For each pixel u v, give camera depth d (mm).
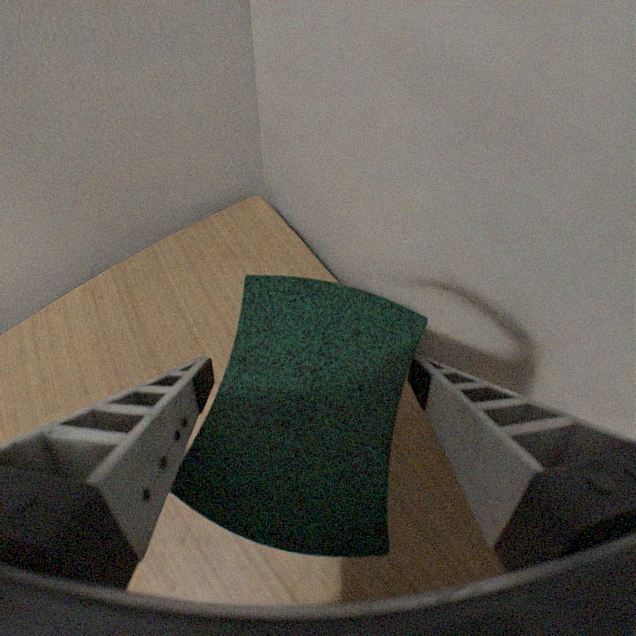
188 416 81
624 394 76
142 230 213
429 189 113
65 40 94
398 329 99
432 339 167
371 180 140
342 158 149
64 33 91
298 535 70
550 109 59
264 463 79
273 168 226
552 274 84
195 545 120
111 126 140
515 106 66
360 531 71
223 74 156
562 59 50
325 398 88
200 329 176
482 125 78
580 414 96
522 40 54
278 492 75
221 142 198
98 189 164
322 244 226
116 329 172
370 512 73
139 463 52
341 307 102
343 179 159
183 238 209
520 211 84
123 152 157
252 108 189
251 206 228
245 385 89
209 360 102
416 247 140
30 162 123
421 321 101
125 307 180
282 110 168
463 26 63
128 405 65
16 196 129
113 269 193
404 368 93
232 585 113
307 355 94
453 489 140
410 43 80
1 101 94
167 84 141
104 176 160
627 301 65
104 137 142
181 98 153
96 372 157
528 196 79
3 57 83
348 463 80
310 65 124
